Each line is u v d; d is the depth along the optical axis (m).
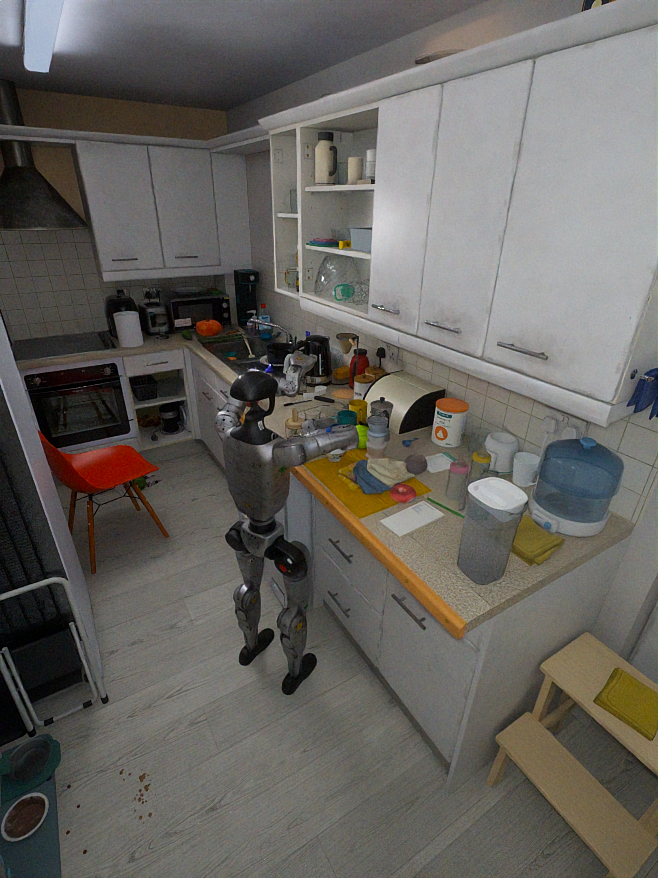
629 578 1.449
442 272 1.418
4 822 1.413
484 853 1.393
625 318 0.997
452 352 1.466
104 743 1.660
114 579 2.378
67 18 1.598
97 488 2.217
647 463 1.314
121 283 3.287
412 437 1.888
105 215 2.815
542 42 0.996
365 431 1.757
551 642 1.432
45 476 1.707
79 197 2.967
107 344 2.987
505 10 1.369
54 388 2.831
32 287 3.026
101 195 2.764
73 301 3.179
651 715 1.264
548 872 1.355
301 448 1.347
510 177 1.153
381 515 1.412
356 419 1.849
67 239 3.018
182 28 1.674
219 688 1.853
